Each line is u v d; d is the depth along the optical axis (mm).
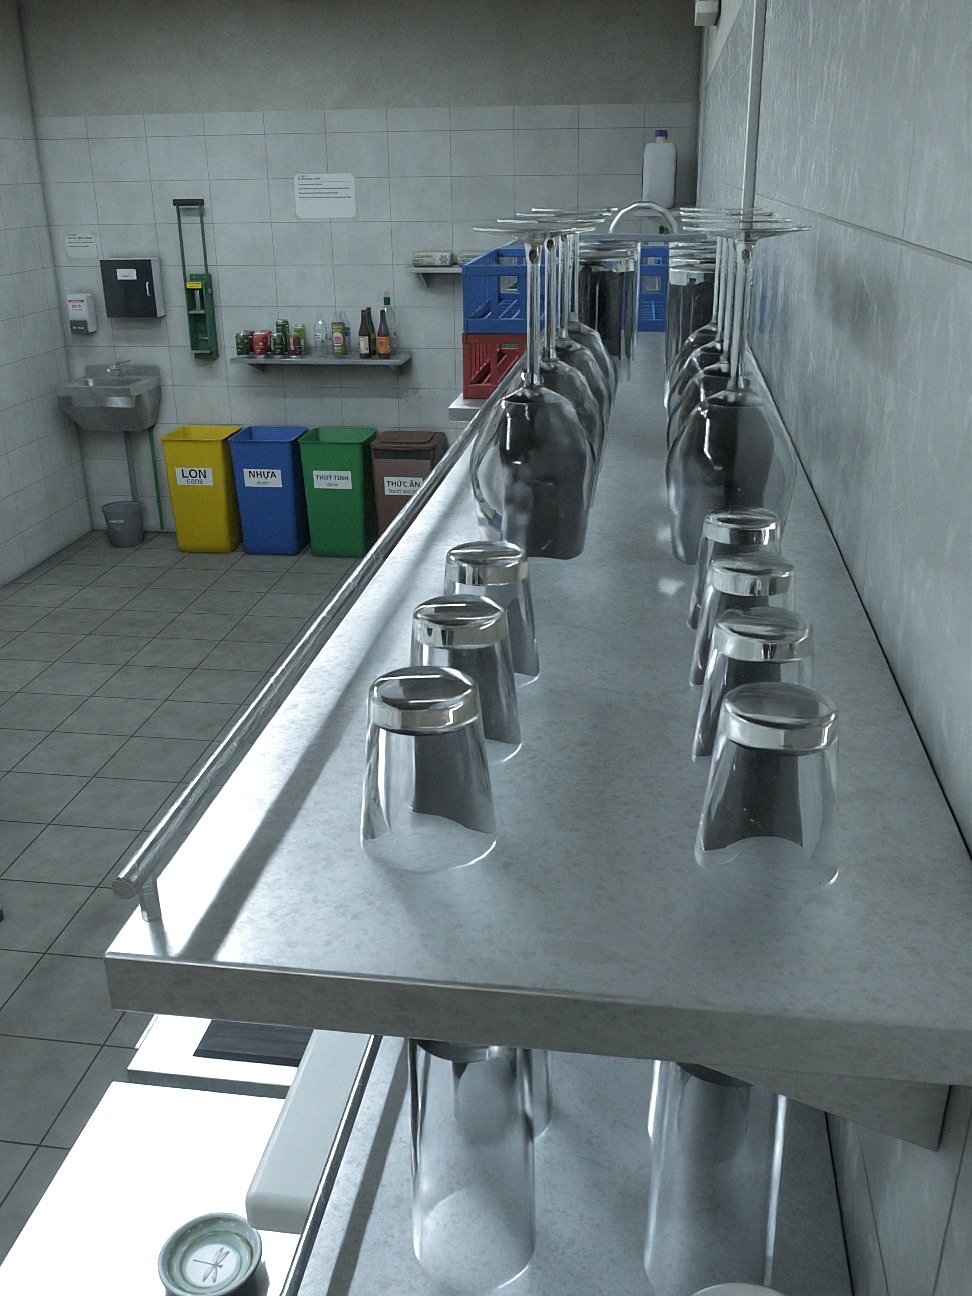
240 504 5890
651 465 898
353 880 380
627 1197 602
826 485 771
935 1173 417
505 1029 334
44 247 5796
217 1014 348
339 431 5984
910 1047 317
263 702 453
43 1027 2693
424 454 5642
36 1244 1114
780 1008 320
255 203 5645
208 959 342
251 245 5726
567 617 598
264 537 5947
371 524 5996
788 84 1136
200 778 395
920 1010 318
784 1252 569
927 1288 419
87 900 3164
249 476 5819
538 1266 564
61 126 5631
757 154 1511
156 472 6237
